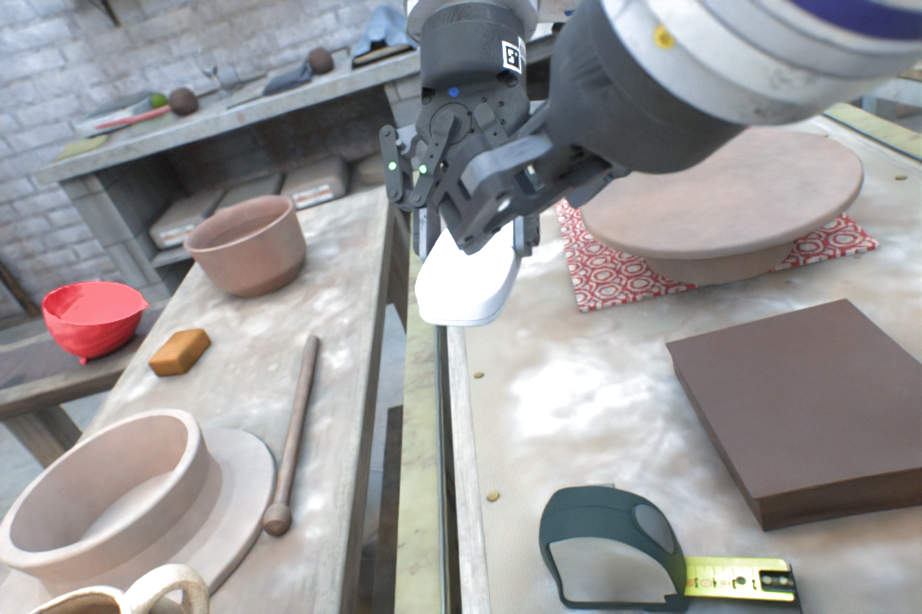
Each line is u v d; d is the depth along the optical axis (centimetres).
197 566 56.3
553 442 52.4
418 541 49.7
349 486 60.7
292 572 54.5
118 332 117.9
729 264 61.4
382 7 268.2
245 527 58.5
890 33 15.7
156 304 135.4
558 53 24.1
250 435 69.6
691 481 45.8
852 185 56.4
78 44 287.0
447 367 70.9
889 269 58.5
